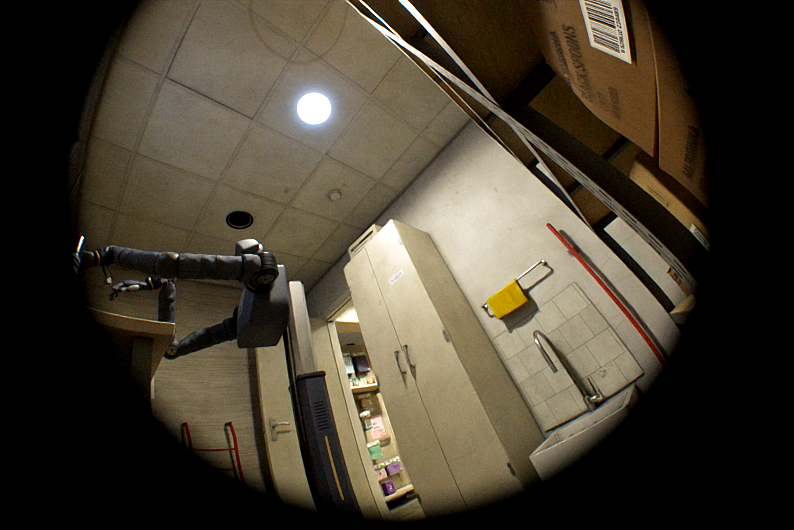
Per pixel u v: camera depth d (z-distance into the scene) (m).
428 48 0.705
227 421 2.001
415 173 2.760
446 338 1.530
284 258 2.929
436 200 2.531
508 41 0.412
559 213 1.772
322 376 1.029
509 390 1.518
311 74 1.819
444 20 0.360
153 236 2.182
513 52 0.428
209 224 2.314
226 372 2.294
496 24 0.387
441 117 2.416
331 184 2.490
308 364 1.046
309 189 2.443
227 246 2.549
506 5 0.372
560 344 1.515
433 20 0.356
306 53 1.722
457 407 1.356
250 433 2.046
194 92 1.624
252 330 1.042
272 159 2.131
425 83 2.149
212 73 1.601
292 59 1.714
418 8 0.340
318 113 2.021
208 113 1.741
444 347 1.526
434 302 1.697
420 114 2.323
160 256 0.864
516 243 1.911
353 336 4.937
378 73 1.974
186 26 1.381
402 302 1.832
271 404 2.026
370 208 2.875
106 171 1.697
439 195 2.525
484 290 1.962
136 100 1.514
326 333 2.963
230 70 1.629
